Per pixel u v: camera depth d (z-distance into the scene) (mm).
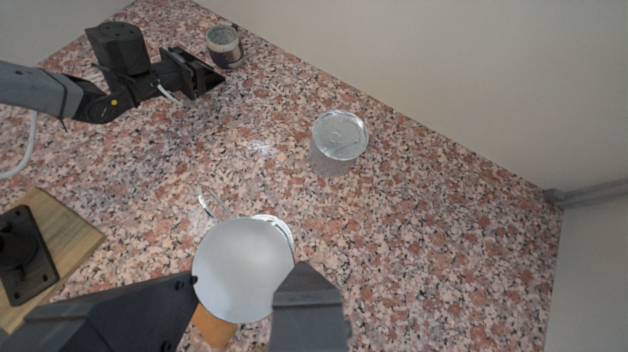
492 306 508
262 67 693
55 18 608
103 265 467
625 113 411
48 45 623
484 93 511
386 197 578
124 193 522
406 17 473
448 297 506
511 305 513
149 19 721
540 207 609
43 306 88
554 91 440
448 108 587
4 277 422
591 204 556
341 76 689
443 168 624
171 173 549
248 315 155
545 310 515
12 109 570
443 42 474
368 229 544
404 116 676
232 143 593
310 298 81
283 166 583
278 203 547
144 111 602
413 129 662
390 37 522
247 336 446
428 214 572
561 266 543
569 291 501
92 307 86
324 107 661
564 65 403
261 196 549
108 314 92
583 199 557
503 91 487
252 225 195
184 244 495
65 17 623
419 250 538
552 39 385
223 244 187
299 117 641
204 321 406
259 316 152
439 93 567
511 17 390
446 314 494
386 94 655
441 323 486
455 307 500
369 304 487
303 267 138
